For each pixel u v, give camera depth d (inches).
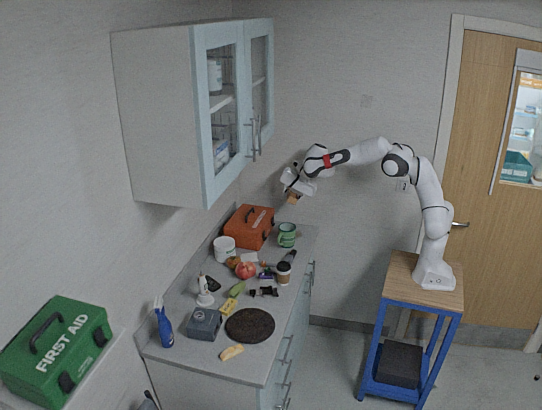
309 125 80.83
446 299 65.97
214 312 59.75
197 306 64.61
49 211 36.13
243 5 72.13
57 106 35.06
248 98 57.40
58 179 36.85
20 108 30.52
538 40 58.78
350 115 77.33
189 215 68.55
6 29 26.92
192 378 55.54
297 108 79.76
